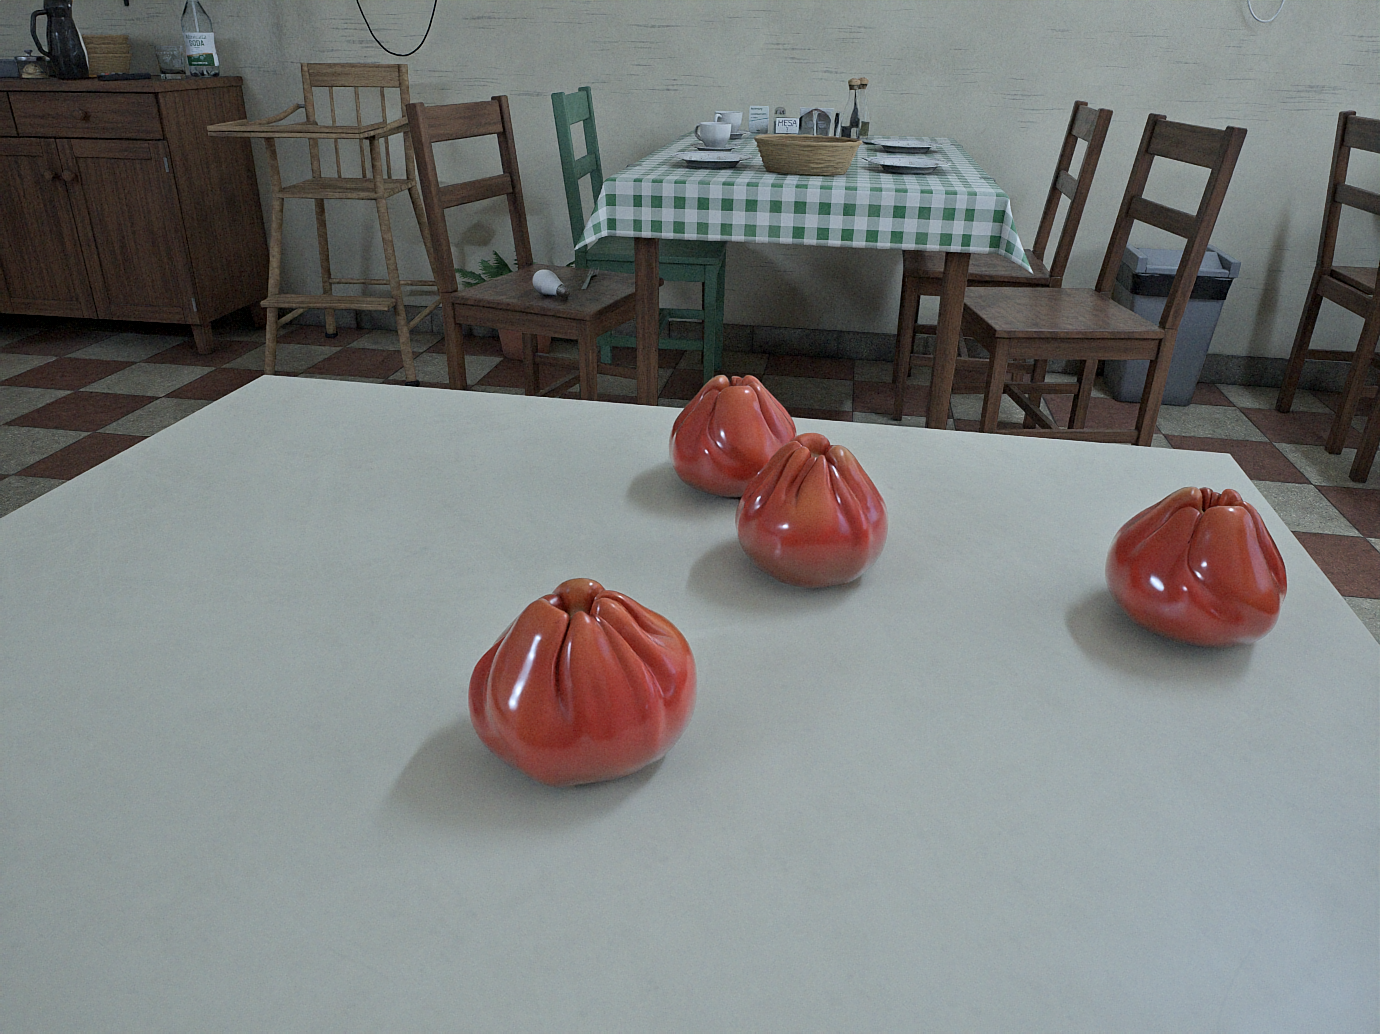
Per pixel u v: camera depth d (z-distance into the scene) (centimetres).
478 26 316.5
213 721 42.8
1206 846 37.0
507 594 52.9
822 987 31.3
